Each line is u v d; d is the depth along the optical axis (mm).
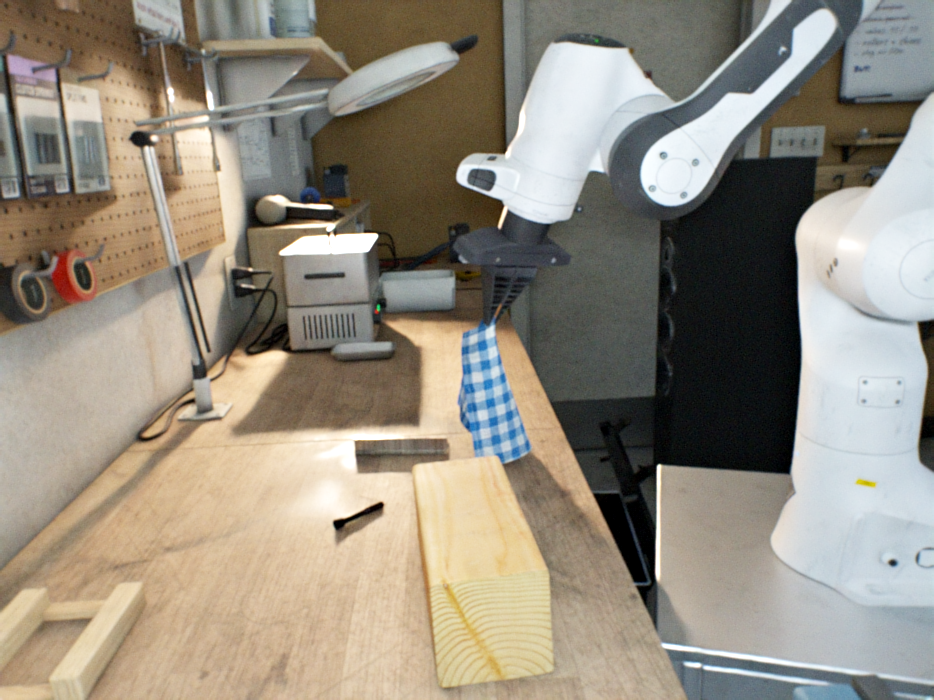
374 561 694
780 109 2710
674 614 686
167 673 554
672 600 707
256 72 1534
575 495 809
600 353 2988
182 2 1266
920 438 3094
